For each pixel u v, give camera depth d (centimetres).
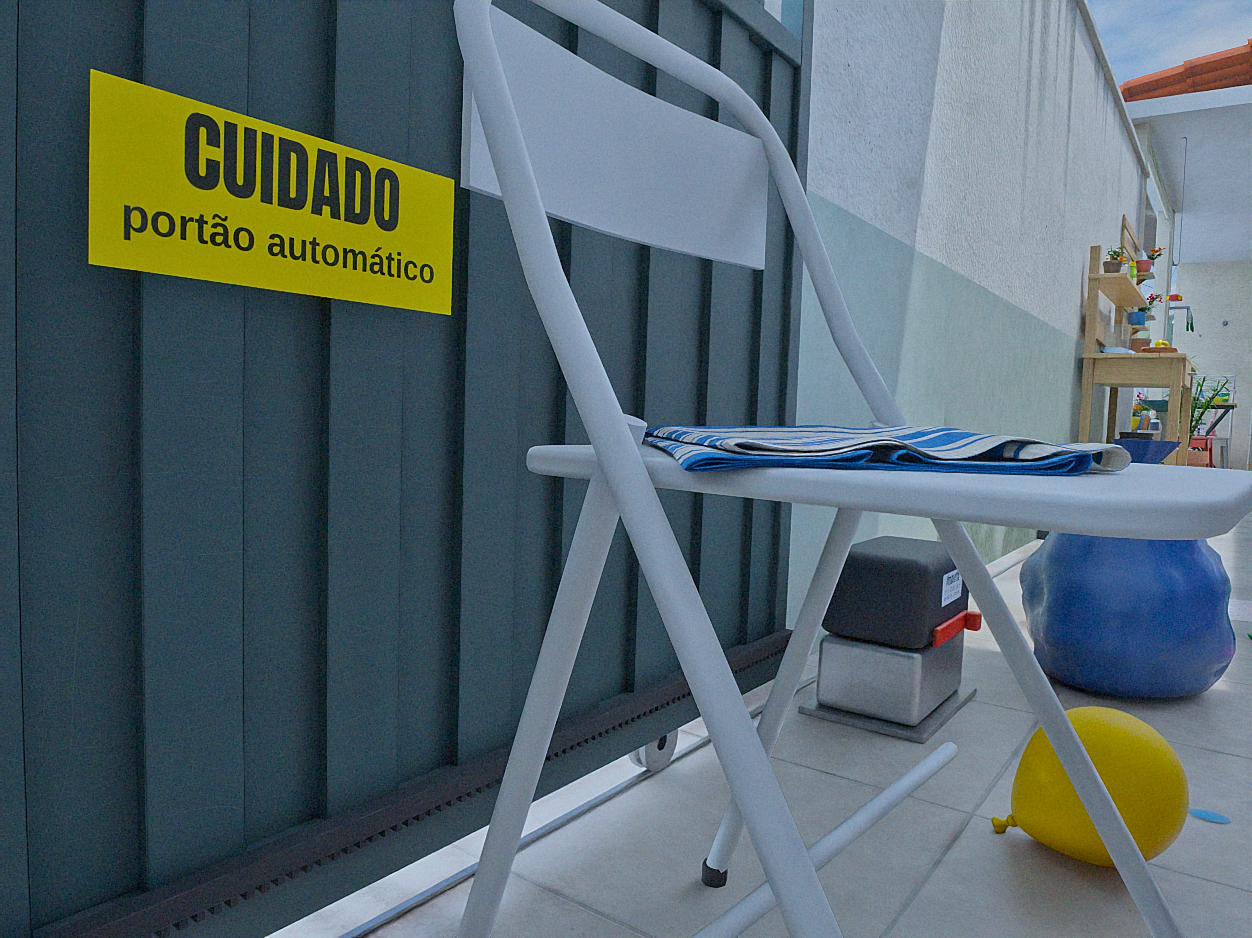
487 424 83.5
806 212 79.3
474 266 80.7
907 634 128.5
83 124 54.0
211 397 61.0
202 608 61.5
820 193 161.3
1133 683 144.4
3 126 49.4
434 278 74.9
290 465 67.9
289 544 68.3
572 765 96.3
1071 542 153.2
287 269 63.4
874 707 132.5
